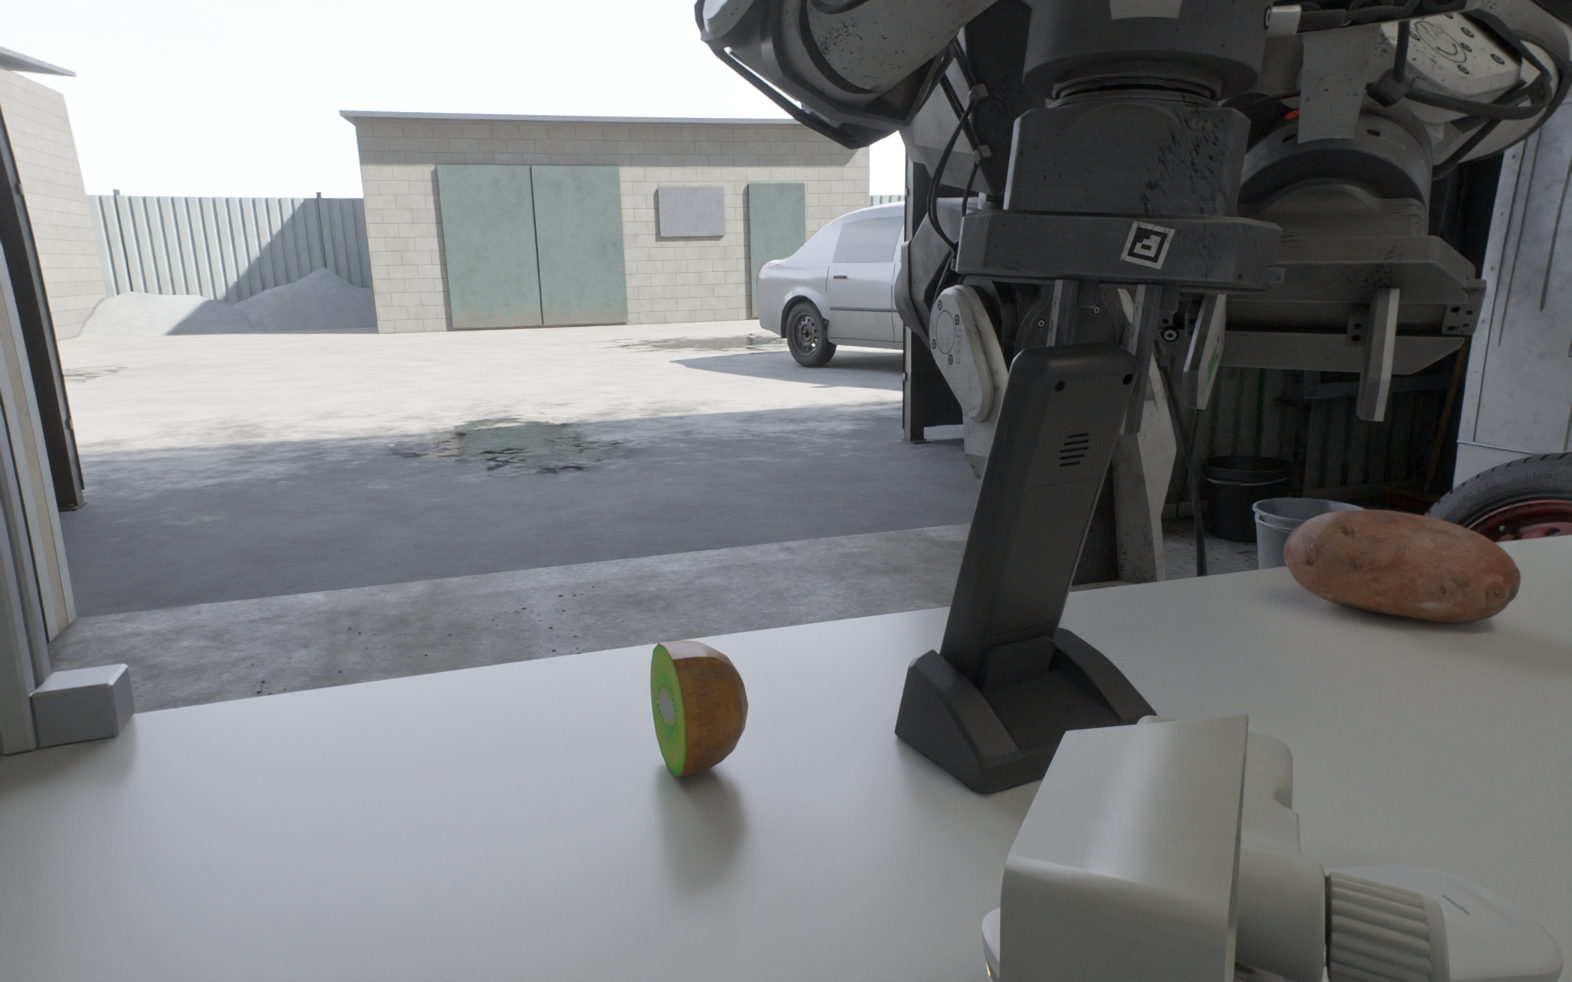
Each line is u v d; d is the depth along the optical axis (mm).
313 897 368
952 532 3802
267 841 405
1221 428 3912
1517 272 2356
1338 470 4099
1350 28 483
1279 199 504
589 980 321
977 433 953
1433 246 446
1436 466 3884
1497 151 725
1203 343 454
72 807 438
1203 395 449
